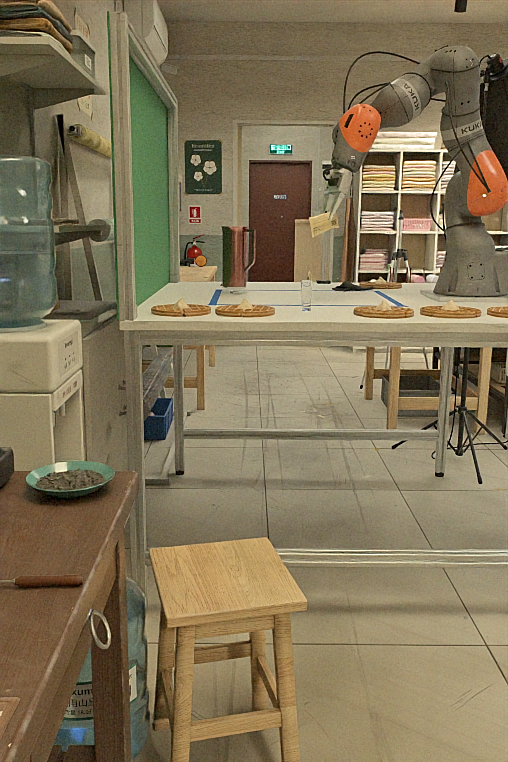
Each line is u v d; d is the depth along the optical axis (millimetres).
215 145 6537
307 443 3893
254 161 10691
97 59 3761
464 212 2522
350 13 6049
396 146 6243
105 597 1184
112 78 1818
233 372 5713
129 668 1529
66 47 2212
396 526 2837
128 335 1970
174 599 1405
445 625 2142
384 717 1743
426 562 2117
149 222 2529
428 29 6329
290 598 1412
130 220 1894
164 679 1616
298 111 6475
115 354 2444
